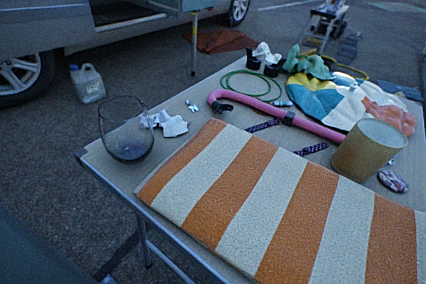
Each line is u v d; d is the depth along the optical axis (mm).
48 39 1400
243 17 3535
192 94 581
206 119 507
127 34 1983
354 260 284
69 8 1400
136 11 2108
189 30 3135
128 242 941
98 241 933
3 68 1395
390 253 295
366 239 307
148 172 380
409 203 384
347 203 347
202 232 295
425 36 4236
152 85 1919
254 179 366
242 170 378
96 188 1119
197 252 291
